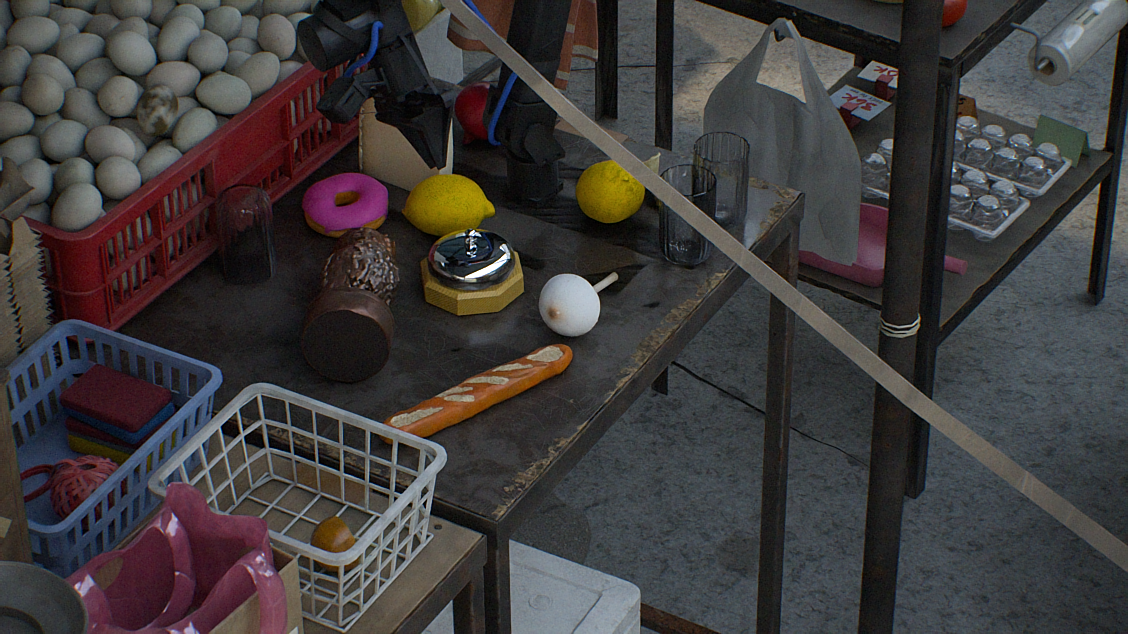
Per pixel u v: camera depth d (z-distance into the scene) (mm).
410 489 2819
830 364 4638
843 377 4610
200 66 3314
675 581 4221
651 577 4229
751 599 4188
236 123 3282
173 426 2923
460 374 3147
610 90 5205
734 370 4627
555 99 814
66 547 2825
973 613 4160
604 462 4443
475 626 2985
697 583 4217
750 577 4227
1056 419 4518
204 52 3306
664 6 4161
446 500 2977
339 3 3119
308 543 2918
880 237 4388
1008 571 4232
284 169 3416
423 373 3150
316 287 3281
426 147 3195
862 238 4386
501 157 3493
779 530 3723
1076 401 4554
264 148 3364
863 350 673
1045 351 4660
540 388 3126
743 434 4495
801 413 4536
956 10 3929
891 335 3656
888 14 3992
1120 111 4532
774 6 4032
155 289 3249
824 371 4623
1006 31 4018
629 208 3329
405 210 3340
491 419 3084
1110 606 4169
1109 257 4869
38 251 3021
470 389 3083
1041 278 4822
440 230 3327
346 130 3501
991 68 5360
